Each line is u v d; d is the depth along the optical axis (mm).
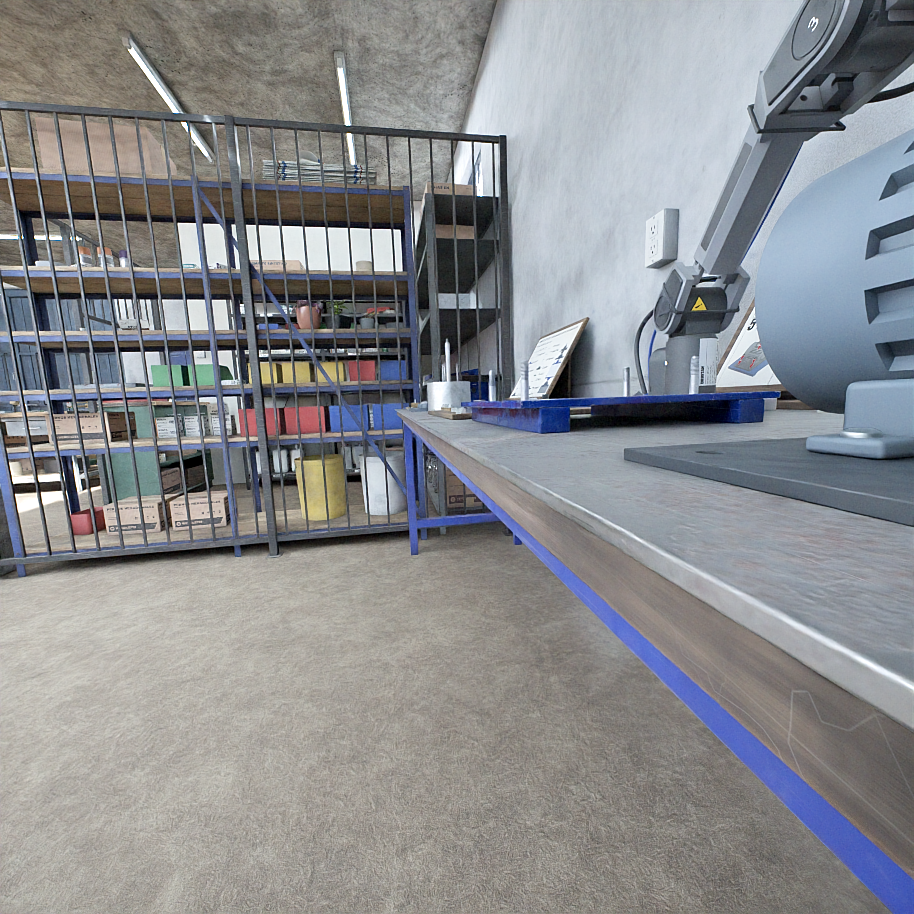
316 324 2295
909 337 129
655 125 1105
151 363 6557
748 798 837
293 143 3511
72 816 853
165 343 2089
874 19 302
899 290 131
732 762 920
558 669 1257
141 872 744
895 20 300
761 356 651
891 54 326
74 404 2056
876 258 131
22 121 3130
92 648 1464
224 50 2579
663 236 1042
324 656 1367
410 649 1387
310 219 2528
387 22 2431
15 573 2199
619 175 1279
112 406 3317
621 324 1317
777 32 765
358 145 3571
